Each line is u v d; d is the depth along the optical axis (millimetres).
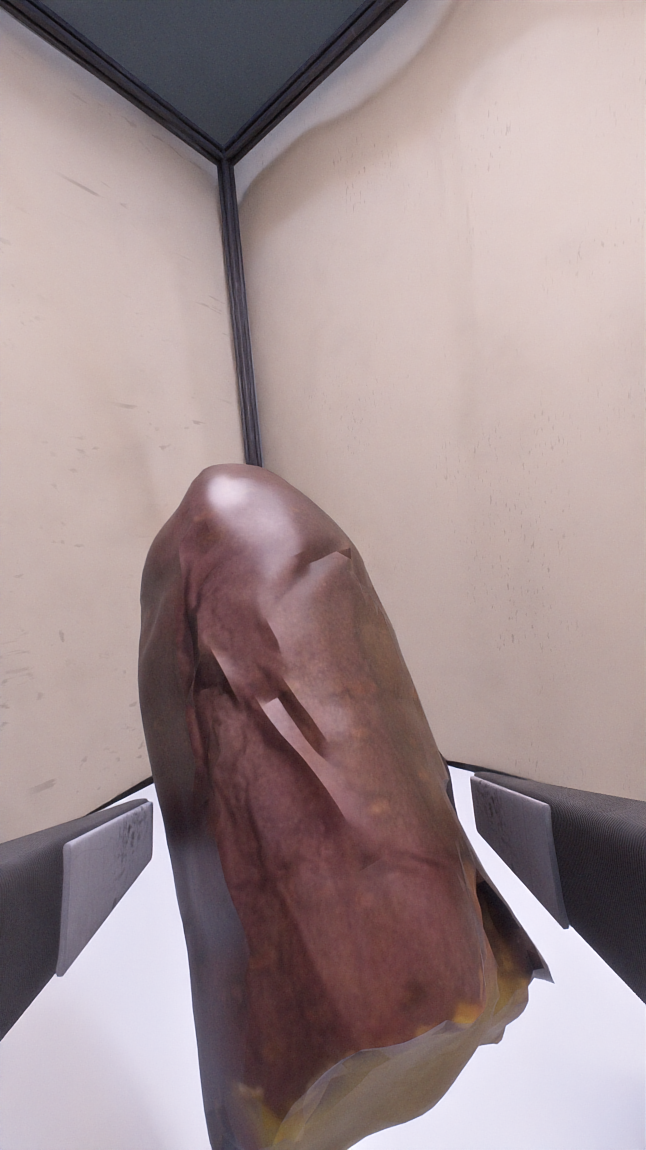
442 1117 235
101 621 573
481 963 68
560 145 438
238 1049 64
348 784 77
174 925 371
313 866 71
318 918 67
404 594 612
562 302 452
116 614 591
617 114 416
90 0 1277
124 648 600
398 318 573
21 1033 295
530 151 453
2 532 478
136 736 611
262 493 109
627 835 51
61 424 539
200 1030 74
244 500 106
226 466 120
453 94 495
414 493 587
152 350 630
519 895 372
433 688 602
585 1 417
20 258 505
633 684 462
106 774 570
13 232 500
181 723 87
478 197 490
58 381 537
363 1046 59
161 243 635
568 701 496
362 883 69
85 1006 309
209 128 1692
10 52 501
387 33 538
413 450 581
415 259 551
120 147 594
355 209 593
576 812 61
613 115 418
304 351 670
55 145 537
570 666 489
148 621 108
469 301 513
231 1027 66
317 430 671
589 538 464
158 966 335
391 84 542
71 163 551
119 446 599
